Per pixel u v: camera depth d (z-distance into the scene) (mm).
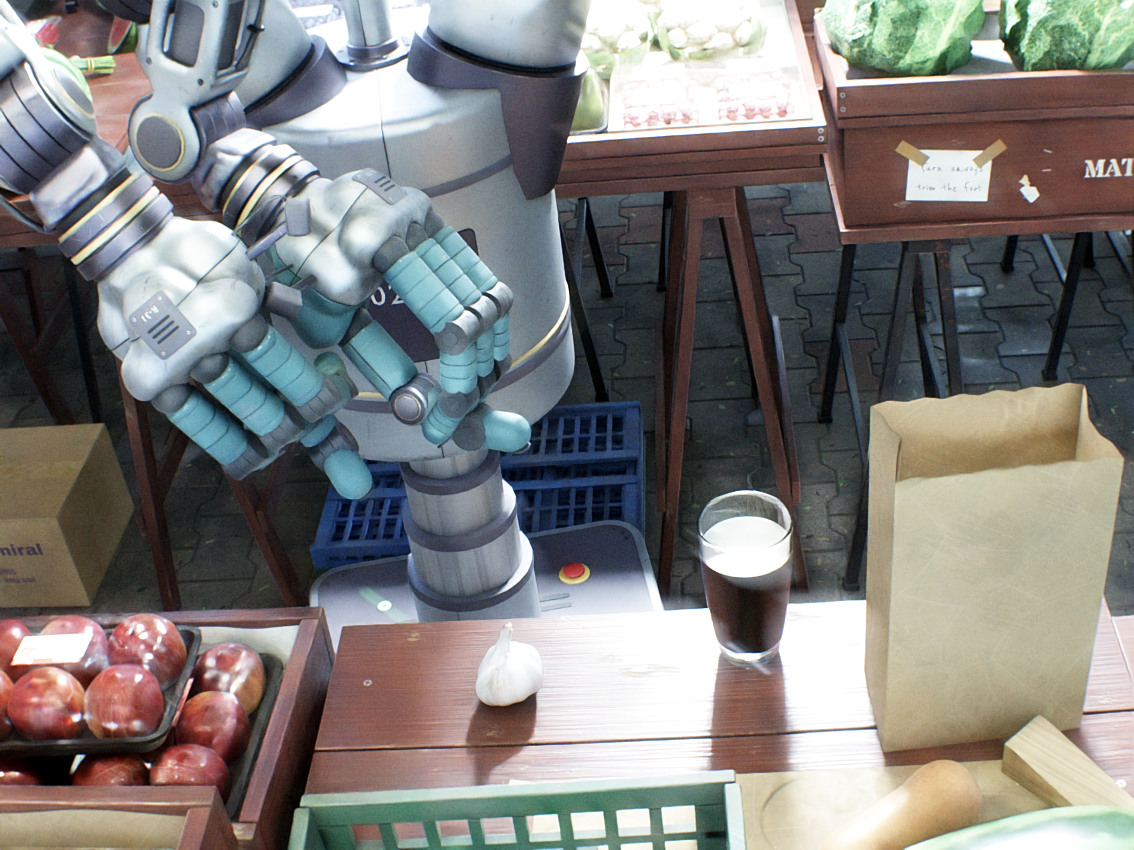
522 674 1191
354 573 2330
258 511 2534
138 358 1021
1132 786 1074
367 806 991
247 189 1146
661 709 1196
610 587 2245
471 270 1187
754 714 1180
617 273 3573
